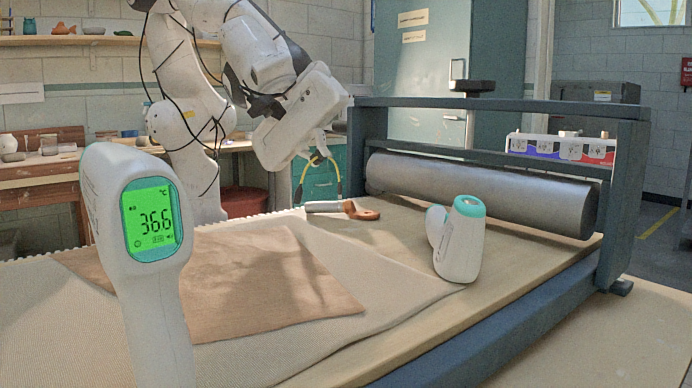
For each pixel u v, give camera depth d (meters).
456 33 1.776
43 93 1.822
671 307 0.463
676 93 3.710
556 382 0.343
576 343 0.402
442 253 0.418
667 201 3.932
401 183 0.716
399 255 0.493
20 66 1.732
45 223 1.942
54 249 1.990
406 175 0.704
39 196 1.452
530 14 1.985
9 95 1.725
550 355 0.384
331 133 2.655
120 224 0.177
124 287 0.191
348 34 2.902
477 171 0.607
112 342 0.297
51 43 1.751
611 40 4.140
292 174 2.163
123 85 2.061
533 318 0.371
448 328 0.332
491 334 0.338
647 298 0.491
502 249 0.512
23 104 1.777
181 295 0.375
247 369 0.274
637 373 0.345
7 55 1.684
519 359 0.381
